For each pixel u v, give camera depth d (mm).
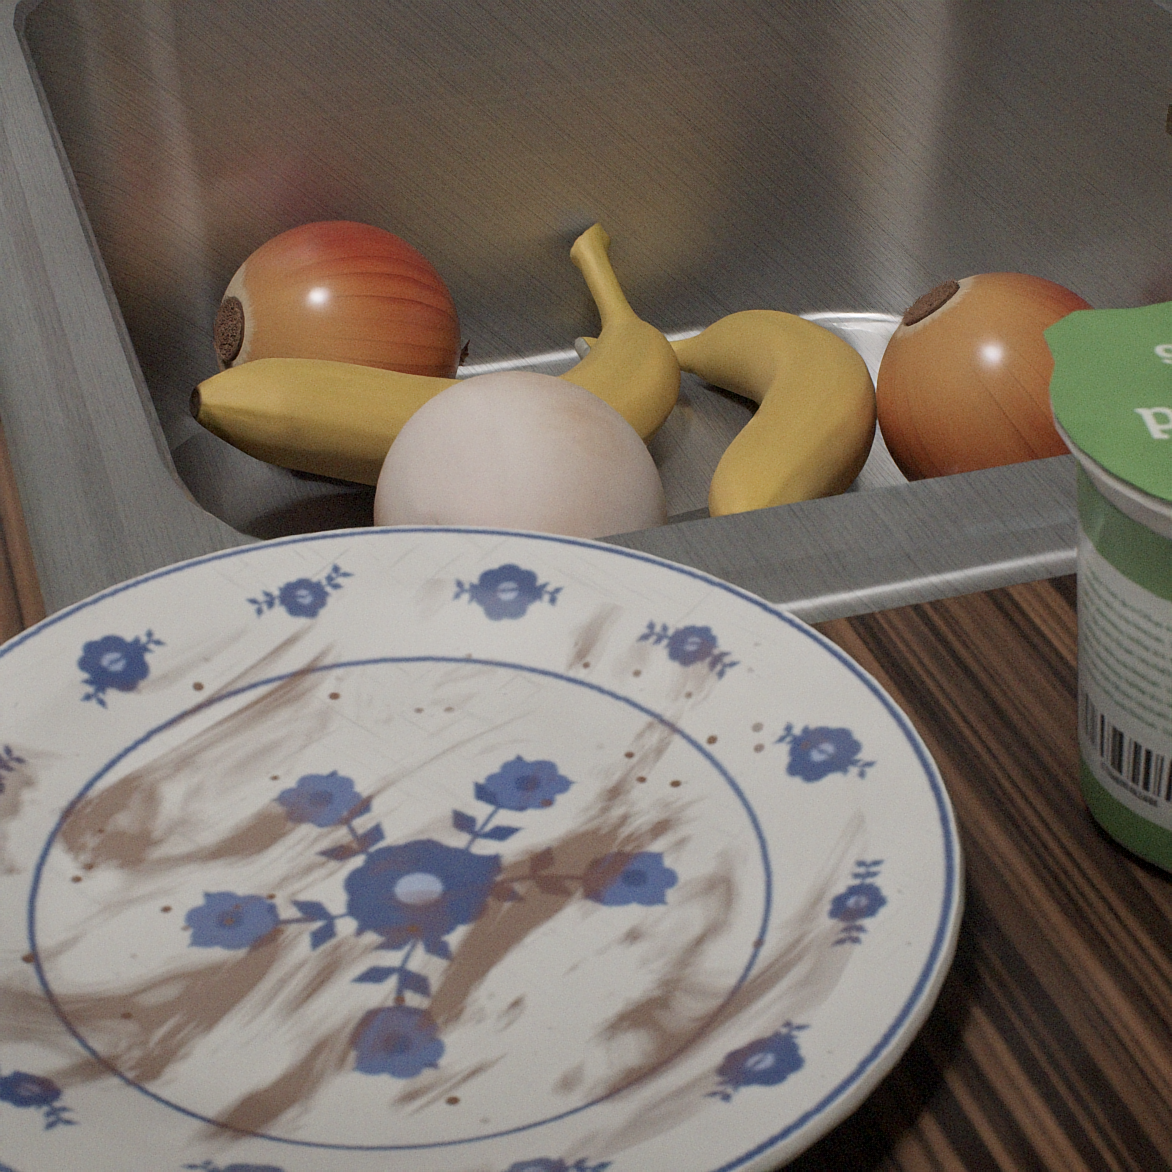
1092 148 746
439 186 803
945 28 811
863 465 740
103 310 527
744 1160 294
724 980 336
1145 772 353
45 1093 309
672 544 443
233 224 786
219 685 394
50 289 535
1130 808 361
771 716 379
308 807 371
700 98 818
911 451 720
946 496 457
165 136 763
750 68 818
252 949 343
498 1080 321
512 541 416
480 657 402
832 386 737
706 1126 301
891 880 341
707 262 849
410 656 403
